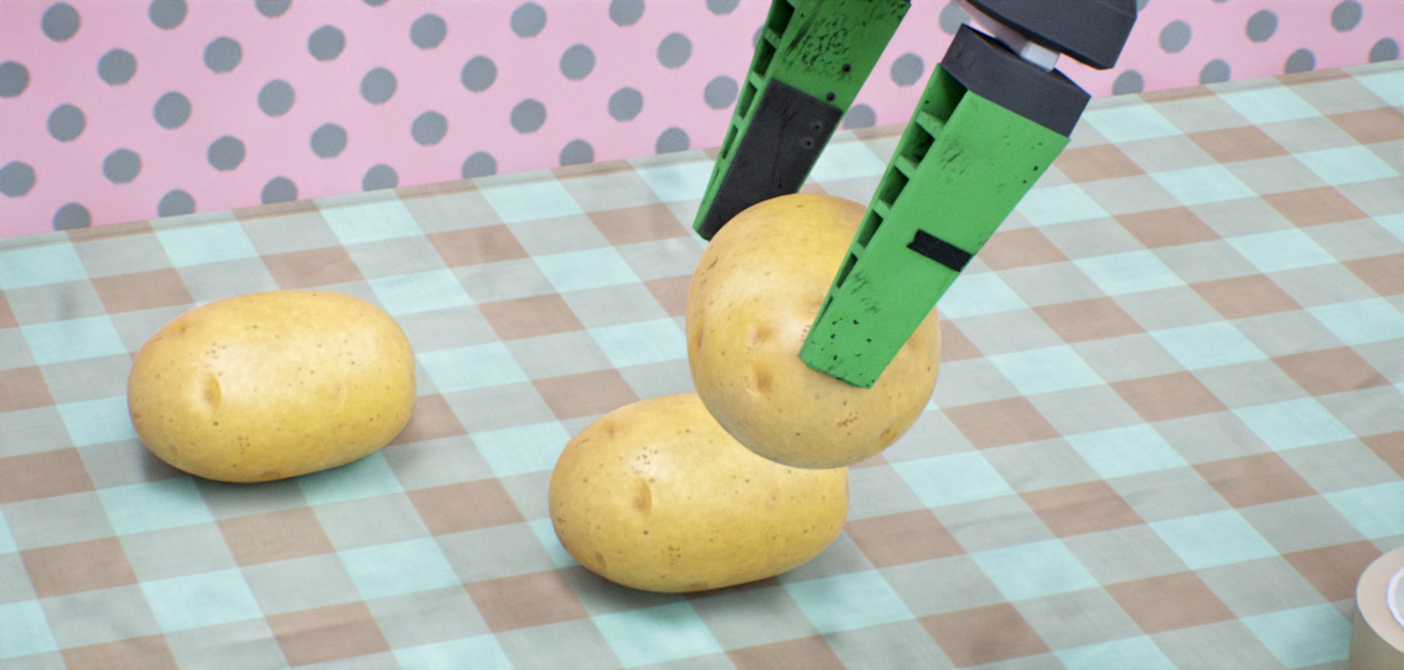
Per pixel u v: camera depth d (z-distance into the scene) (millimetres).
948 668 1192
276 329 1266
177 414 1256
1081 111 953
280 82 1481
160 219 1487
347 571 1240
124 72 1457
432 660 1190
